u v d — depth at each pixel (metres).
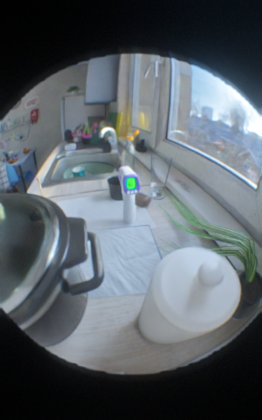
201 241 0.396
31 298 0.098
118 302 0.261
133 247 0.372
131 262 0.337
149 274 0.313
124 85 1.048
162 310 0.110
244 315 0.179
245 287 0.197
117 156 0.973
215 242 0.389
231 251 0.220
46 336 0.119
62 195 0.561
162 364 0.150
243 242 0.217
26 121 1.720
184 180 0.601
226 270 0.135
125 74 0.963
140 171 0.763
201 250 0.160
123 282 0.295
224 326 0.198
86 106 1.530
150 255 0.354
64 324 0.150
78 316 0.187
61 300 0.139
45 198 0.225
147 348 0.184
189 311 0.104
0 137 1.707
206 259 0.148
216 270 0.111
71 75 1.564
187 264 0.143
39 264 0.123
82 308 0.201
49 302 0.116
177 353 0.169
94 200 0.533
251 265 0.202
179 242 0.393
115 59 0.844
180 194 0.516
